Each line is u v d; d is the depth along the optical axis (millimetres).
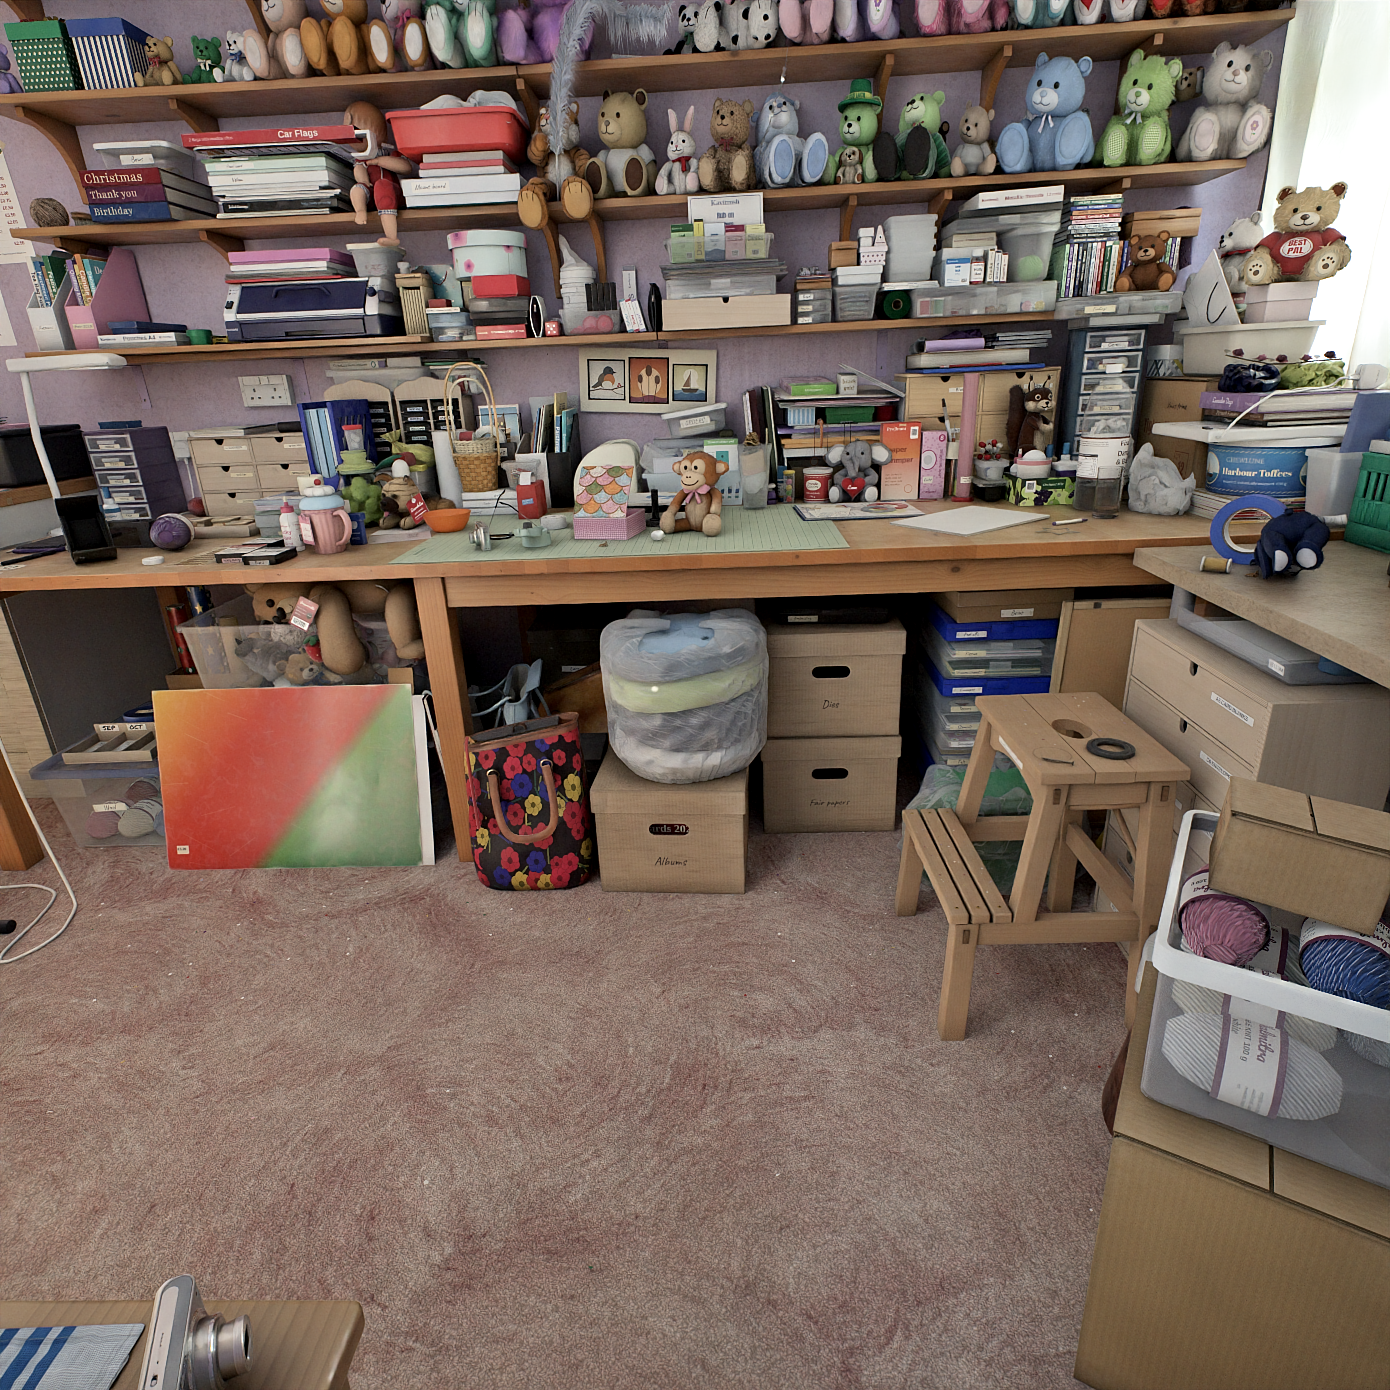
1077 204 2136
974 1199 1201
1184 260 2229
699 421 2438
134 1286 1142
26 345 2576
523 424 2597
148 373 2590
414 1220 1209
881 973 1645
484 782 1881
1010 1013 1532
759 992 1610
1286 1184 796
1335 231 1817
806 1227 1173
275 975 1721
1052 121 2086
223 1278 1146
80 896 2025
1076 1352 1016
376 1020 1587
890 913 1820
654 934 1788
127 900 2000
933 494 2309
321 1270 1149
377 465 2398
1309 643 1213
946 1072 1413
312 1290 1125
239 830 2094
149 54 2136
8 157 2398
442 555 1860
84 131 2367
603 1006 1594
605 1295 1100
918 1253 1133
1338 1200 780
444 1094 1417
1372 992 870
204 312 2521
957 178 2131
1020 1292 1082
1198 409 1985
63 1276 1161
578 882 1950
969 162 2149
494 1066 1468
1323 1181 798
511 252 2260
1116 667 1921
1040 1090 1372
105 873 2116
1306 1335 817
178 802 2094
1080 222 2151
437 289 2380
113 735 2280
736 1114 1352
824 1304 1078
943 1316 1059
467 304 2391
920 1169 1248
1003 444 2316
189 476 2645
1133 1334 925
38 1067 1519
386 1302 1105
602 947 1756
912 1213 1186
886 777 2079
